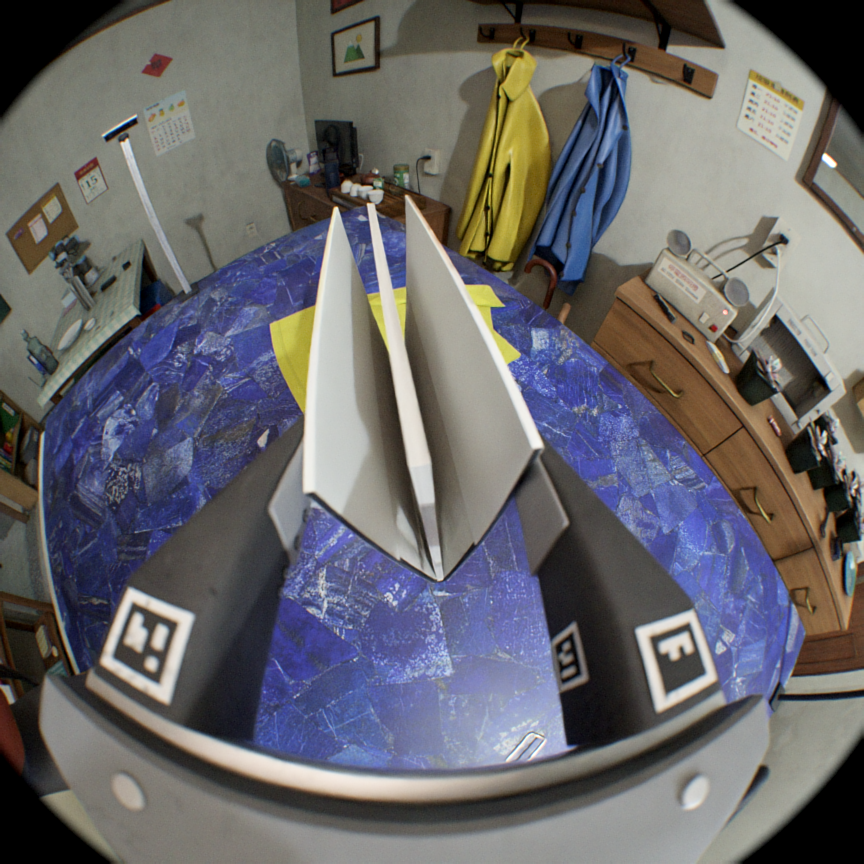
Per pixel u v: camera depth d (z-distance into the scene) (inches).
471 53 20.84
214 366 21.83
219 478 17.64
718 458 20.66
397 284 26.31
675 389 22.14
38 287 32.12
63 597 11.30
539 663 13.42
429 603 15.06
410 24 19.45
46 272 32.20
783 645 10.48
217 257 77.59
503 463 3.88
